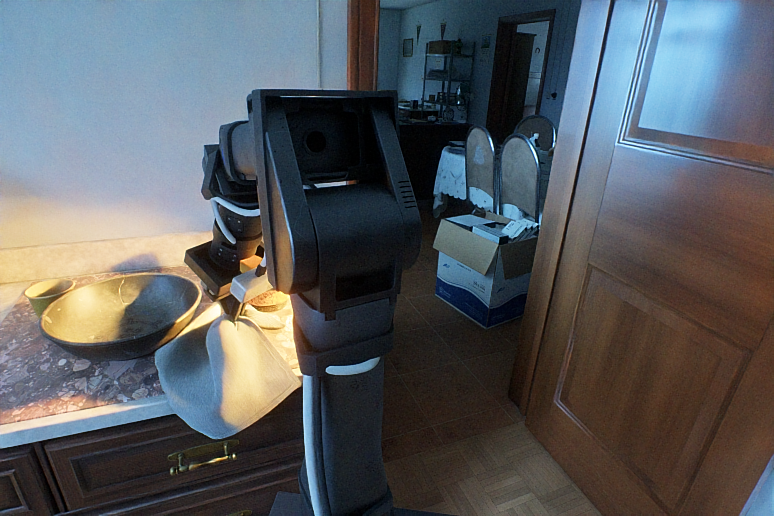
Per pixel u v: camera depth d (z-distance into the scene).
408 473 1.498
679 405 1.088
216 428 0.571
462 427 1.709
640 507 1.222
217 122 0.904
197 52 0.843
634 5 1.091
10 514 0.562
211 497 0.681
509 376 2.016
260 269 0.512
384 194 0.267
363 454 0.323
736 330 0.937
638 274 1.164
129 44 0.797
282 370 0.618
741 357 0.942
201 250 0.554
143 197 0.905
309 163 0.290
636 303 1.186
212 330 0.591
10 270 0.828
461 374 2.015
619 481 1.288
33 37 0.740
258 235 0.536
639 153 1.125
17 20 0.723
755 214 0.881
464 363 2.094
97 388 0.574
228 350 0.578
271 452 0.692
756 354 0.902
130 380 0.593
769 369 0.881
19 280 0.841
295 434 0.695
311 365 0.266
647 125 1.099
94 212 0.880
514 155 2.435
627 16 1.113
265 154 0.243
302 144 0.286
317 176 0.280
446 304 2.629
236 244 0.519
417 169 4.267
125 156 0.864
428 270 3.077
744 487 0.945
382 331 0.287
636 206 1.150
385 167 0.273
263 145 0.241
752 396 0.916
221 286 0.522
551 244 1.536
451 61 6.384
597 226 1.282
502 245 2.178
